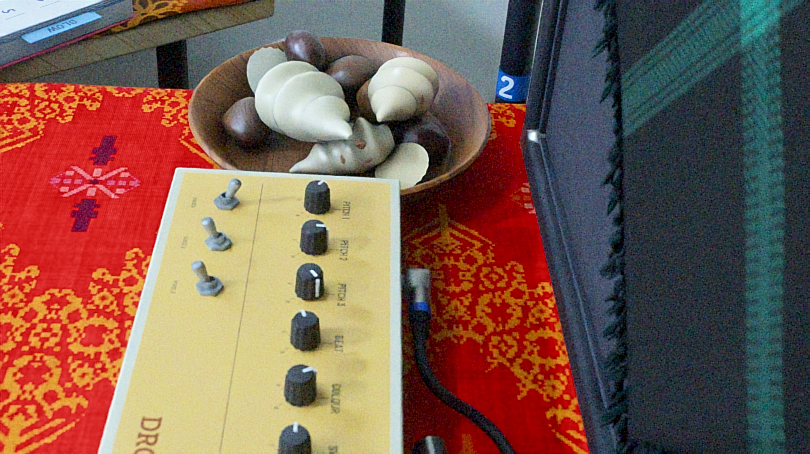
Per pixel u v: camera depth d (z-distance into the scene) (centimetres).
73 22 74.8
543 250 60.4
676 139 35.7
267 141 65.5
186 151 65.5
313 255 51.0
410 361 52.9
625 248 41.0
